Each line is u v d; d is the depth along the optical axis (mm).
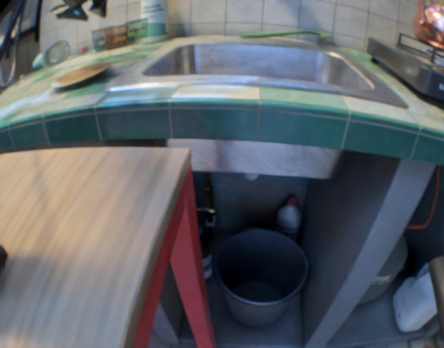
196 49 567
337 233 660
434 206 957
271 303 732
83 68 417
